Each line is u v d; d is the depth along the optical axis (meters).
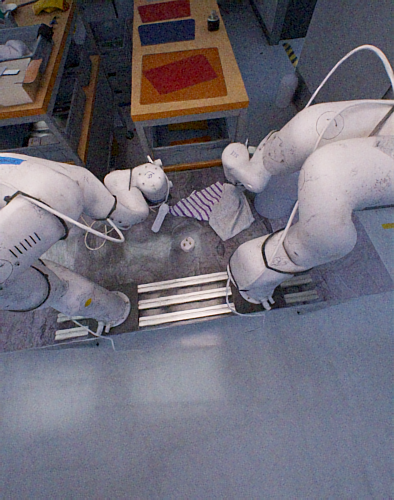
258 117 2.403
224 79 0.912
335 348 1.439
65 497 1.218
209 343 1.497
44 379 1.467
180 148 1.078
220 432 1.294
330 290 0.801
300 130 0.317
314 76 2.015
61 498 1.217
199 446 1.274
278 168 0.422
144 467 1.250
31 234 0.267
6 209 0.245
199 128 1.249
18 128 1.338
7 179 0.273
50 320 0.817
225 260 0.874
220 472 1.222
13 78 0.886
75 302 0.497
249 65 2.819
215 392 1.378
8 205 0.248
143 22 1.158
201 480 1.213
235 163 0.582
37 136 1.314
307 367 1.404
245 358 1.446
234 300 0.771
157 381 1.422
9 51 0.968
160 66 0.978
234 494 1.182
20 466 1.285
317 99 2.012
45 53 1.048
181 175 1.070
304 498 1.159
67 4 1.312
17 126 1.332
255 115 2.420
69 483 1.241
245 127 2.351
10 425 1.371
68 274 0.528
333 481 1.179
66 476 1.254
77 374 1.467
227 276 0.815
